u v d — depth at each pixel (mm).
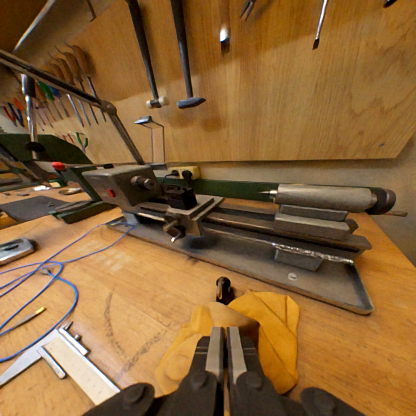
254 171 489
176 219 221
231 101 368
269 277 235
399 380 131
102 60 438
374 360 143
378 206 158
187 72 335
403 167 328
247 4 241
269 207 484
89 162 508
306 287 215
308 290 210
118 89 480
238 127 401
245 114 373
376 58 241
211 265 270
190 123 452
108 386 138
